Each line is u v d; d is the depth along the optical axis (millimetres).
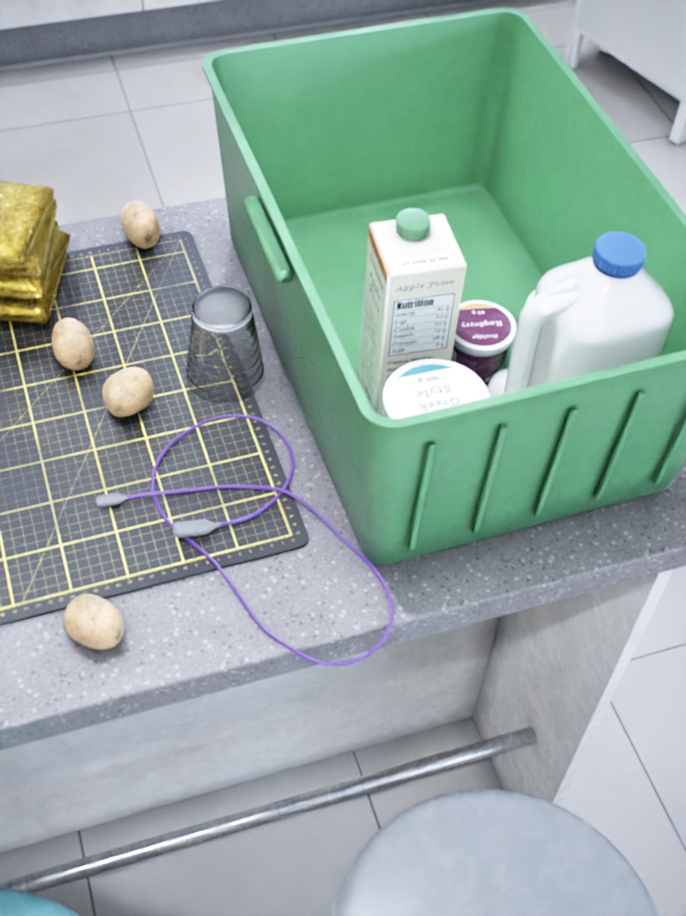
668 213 1032
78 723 962
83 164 2817
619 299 933
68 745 1579
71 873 1512
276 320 1150
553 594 1057
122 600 1008
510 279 1279
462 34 1221
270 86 1189
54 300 1218
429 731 1930
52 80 3026
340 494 1069
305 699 1701
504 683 1747
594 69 3167
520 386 1007
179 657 976
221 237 1308
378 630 1004
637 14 2876
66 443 1110
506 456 953
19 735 947
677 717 1966
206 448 1113
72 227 1307
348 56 1194
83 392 1151
